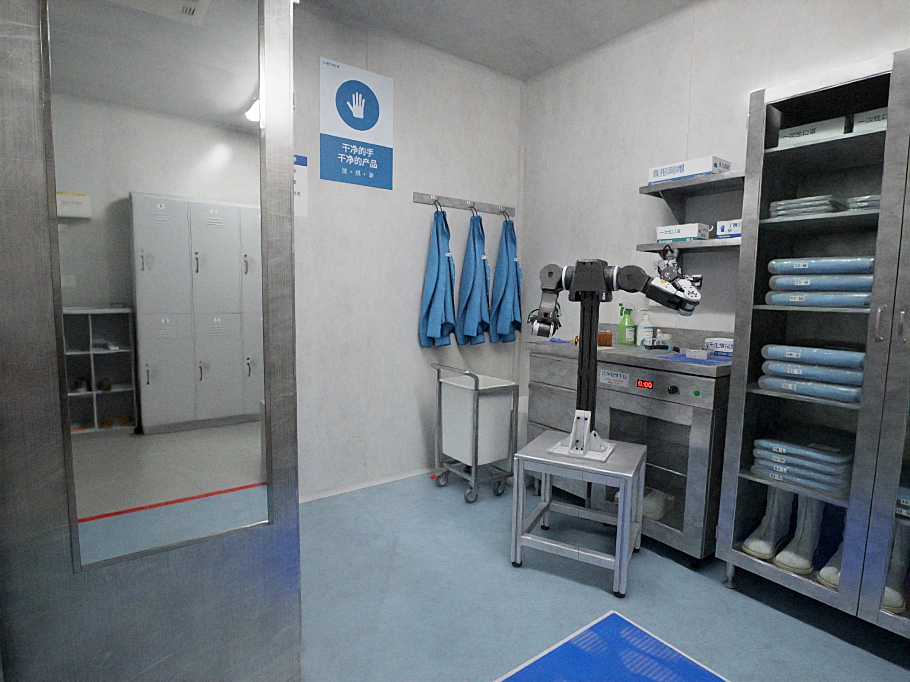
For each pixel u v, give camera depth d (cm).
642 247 228.4
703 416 186.3
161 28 100.8
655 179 226.5
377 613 166.1
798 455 166.7
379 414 279.0
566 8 233.8
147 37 99.5
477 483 251.8
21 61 89.0
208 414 113.6
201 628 117.9
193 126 106.2
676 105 237.7
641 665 143.4
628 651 149.2
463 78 291.5
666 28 239.6
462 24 250.1
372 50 255.7
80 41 93.1
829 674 139.7
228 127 110.3
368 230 264.3
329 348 257.3
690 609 170.2
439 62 280.6
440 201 289.3
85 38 93.5
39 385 95.4
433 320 277.5
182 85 104.1
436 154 285.2
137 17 98.1
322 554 203.1
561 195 299.6
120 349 102.1
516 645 151.8
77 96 93.7
